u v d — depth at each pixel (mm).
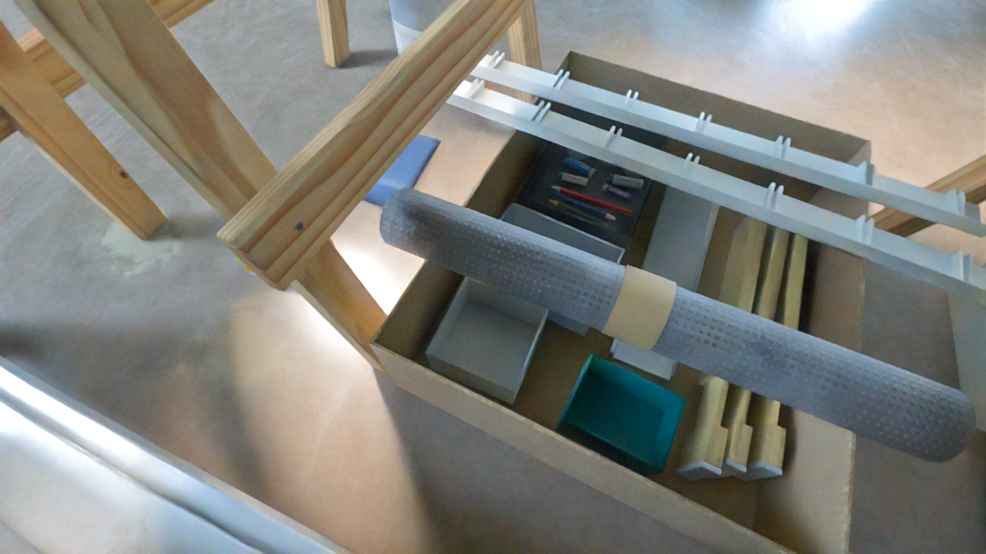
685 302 334
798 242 510
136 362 495
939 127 717
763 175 610
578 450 335
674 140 632
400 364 383
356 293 408
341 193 336
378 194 605
